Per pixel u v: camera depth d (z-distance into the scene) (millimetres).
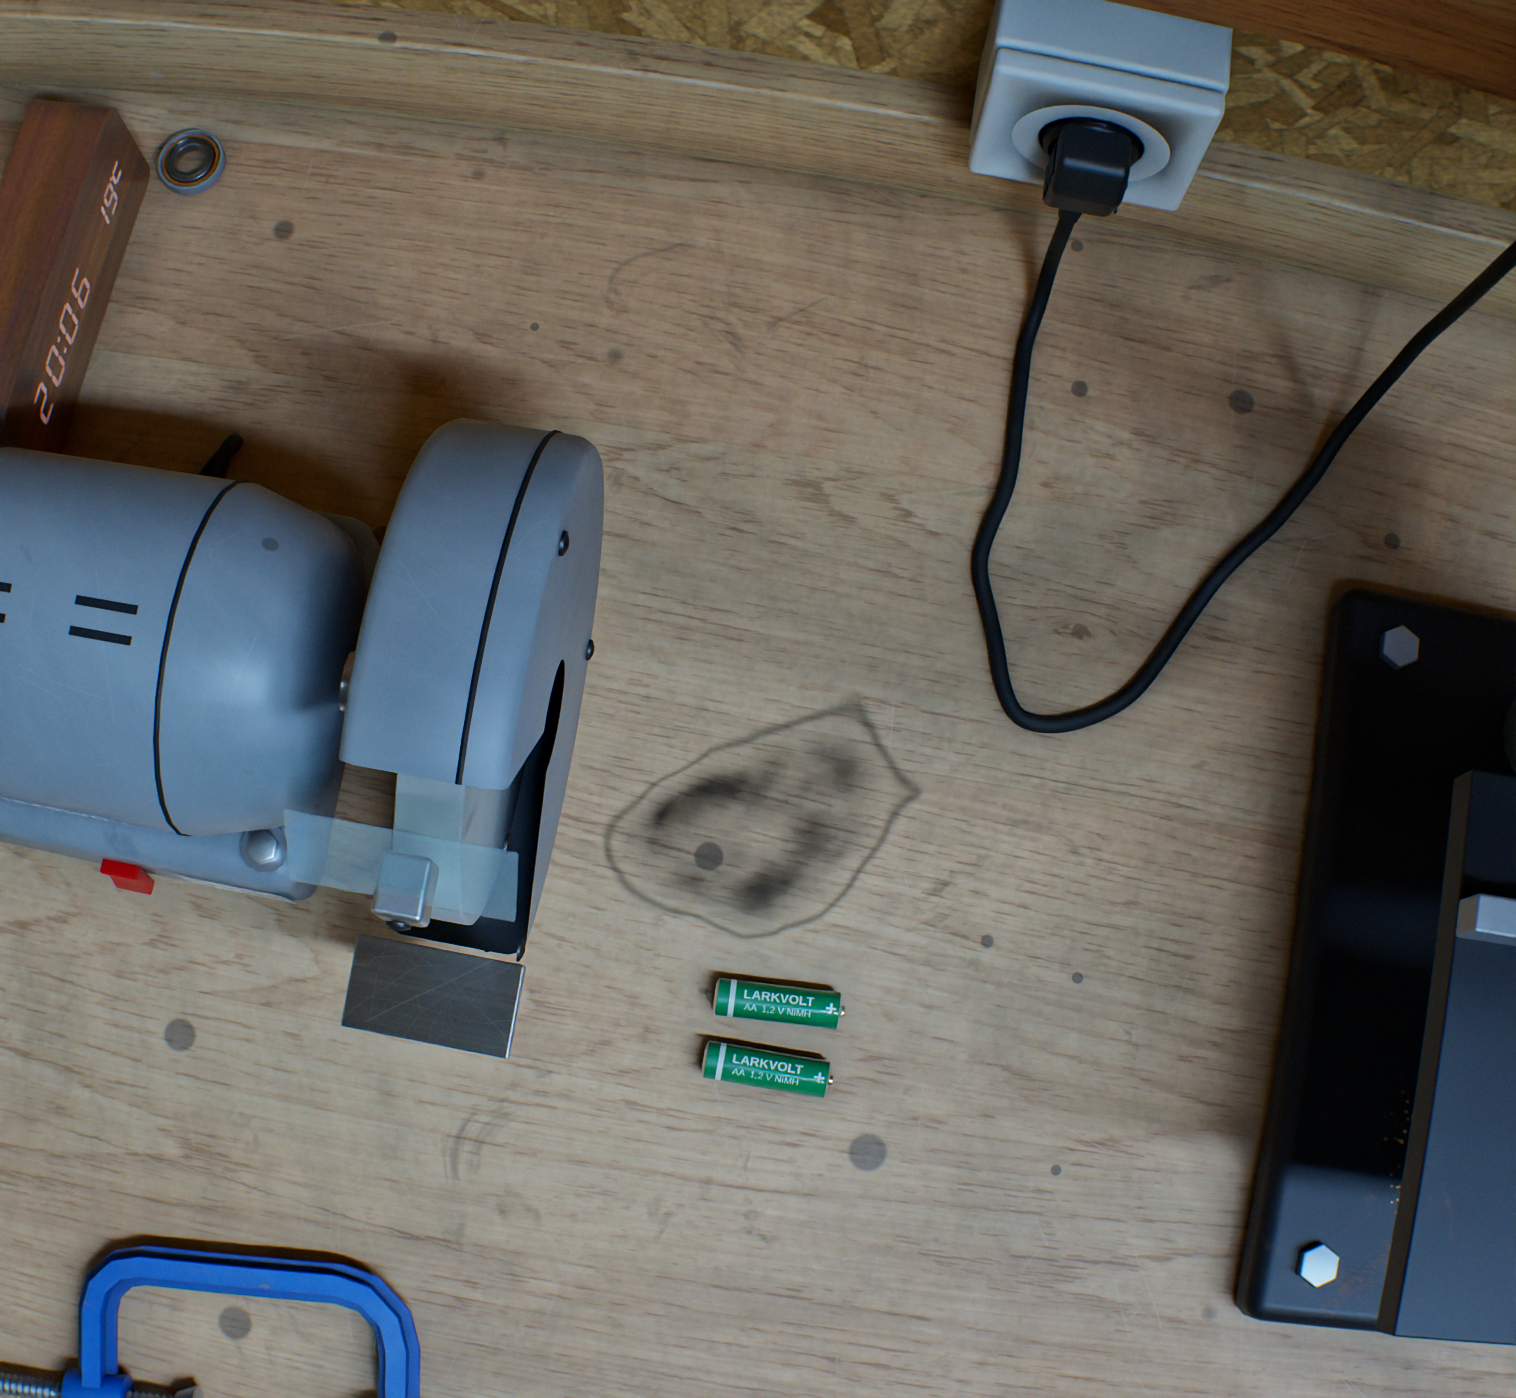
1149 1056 781
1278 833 799
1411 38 631
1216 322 844
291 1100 775
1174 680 812
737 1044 781
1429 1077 588
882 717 808
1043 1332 758
